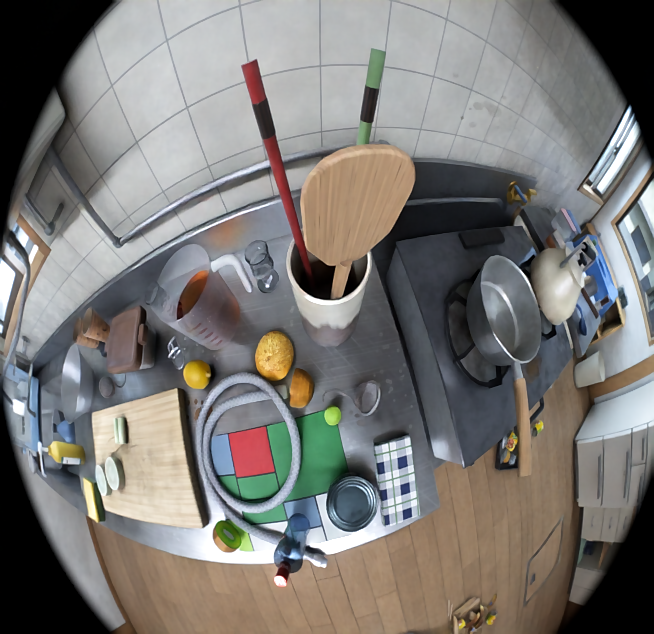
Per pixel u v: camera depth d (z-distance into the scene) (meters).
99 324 0.284
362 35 0.171
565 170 0.401
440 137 0.344
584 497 0.587
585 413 1.021
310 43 0.172
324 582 0.789
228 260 0.296
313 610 0.703
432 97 0.266
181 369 0.365
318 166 0.079
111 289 0.334
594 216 0.805
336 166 0.078
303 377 0.323
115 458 0.247
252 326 0.400
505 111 0.268
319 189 0.089
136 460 0.265
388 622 0.654
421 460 0.327
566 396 1.109
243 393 0.359
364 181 0.091
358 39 0.176
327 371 0.377
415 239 0.497
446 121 0.310
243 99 0.213
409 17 0.142
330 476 0.317
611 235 0.633
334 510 0.273
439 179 0.434
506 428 0.351
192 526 0.242
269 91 0.218
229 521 0.276
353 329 0.374
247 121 0.245
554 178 0.449
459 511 0.921
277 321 0.404
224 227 0.384
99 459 0.238
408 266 0.470
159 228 0.318
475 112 0.285
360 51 0.193
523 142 0.335
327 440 0.337
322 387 0.368
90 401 0.291
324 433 0.340
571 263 0.291
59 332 0.272
